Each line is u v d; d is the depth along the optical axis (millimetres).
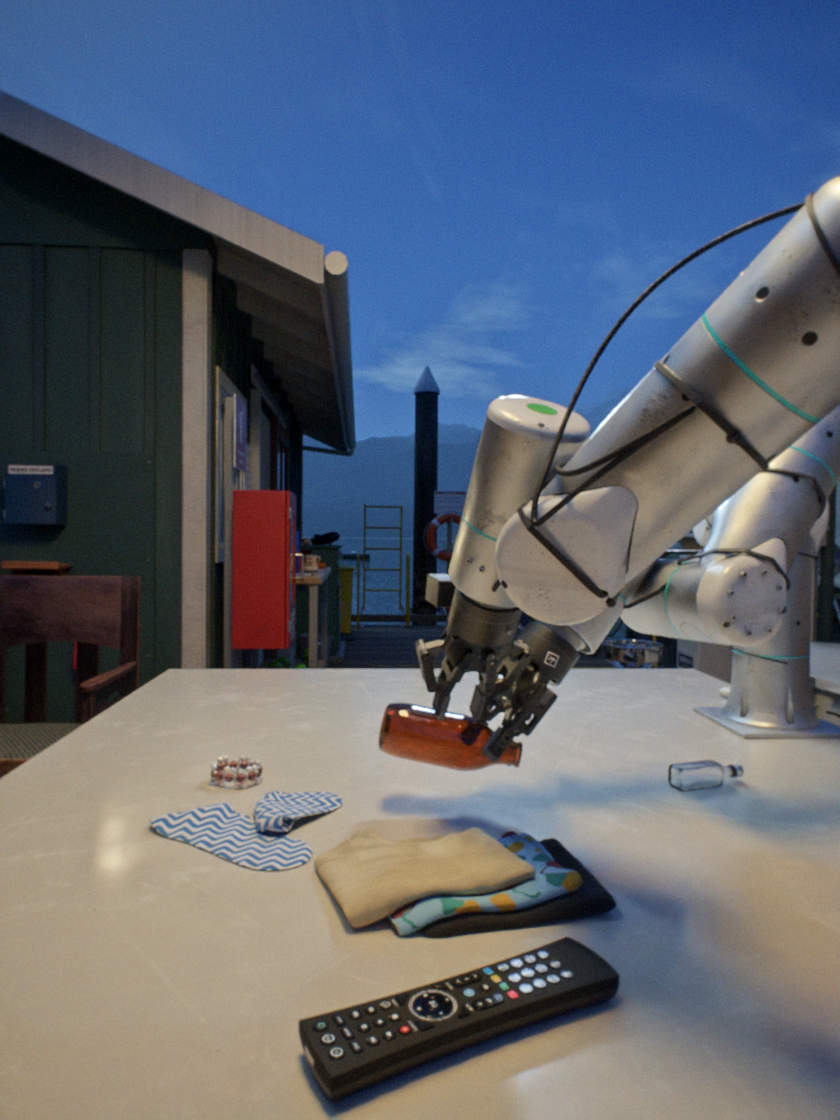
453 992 487
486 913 613
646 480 503
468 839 734
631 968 555
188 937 591
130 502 3445
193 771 1008
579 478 537
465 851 700
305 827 818
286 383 6744
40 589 2635
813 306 421
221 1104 418
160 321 3454
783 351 436
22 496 3279
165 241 3428
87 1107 415
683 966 559
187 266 3423
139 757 1069
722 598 794
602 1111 416
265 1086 432
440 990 489
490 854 685
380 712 1361
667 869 723
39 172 3375
